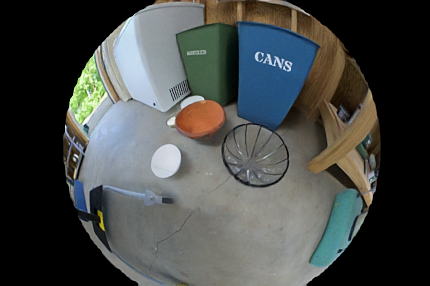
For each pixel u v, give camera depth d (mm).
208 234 288
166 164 419
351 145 140
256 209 336
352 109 246
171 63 403
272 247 235
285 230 269
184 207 342
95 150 491
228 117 589
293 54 167
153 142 508
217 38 237
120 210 279
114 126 645
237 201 357
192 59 382
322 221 234
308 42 87
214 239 276
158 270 128
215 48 283
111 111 892
